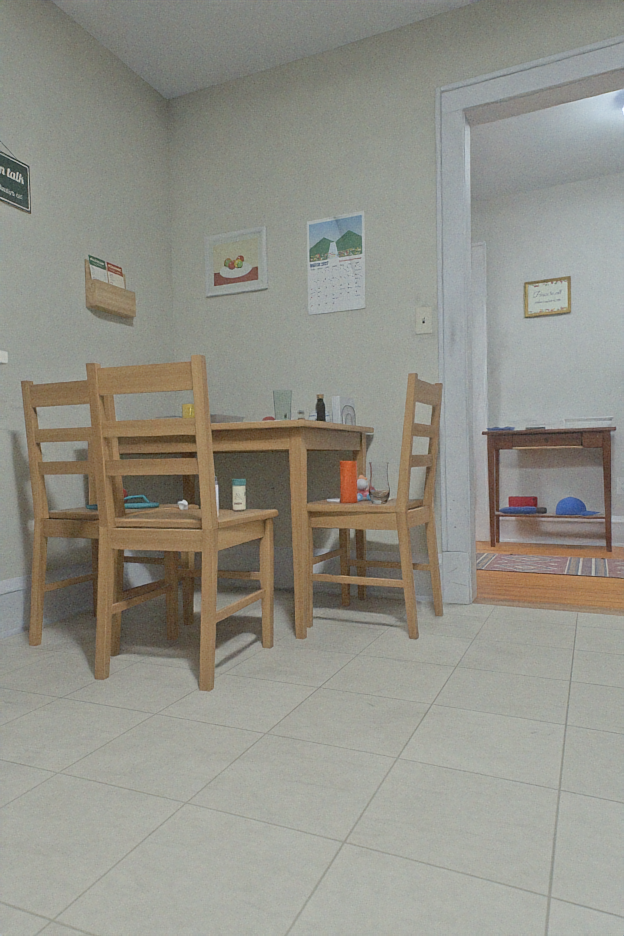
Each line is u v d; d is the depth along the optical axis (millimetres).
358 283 2839
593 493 4301
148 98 3120
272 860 991
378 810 1121
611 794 1170
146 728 1480
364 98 2825
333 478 2903
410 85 2740
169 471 1763
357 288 2841
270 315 3029
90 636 2270
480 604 2636
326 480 2918
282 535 3014
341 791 1185
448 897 905
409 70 2741
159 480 3132
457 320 2647
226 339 3131
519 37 2559
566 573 3265
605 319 4263
